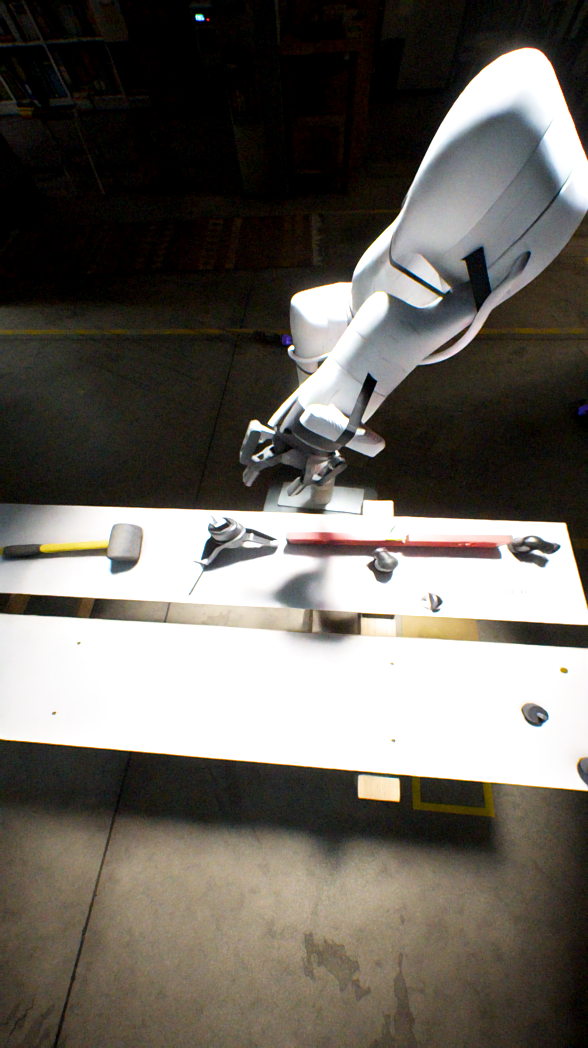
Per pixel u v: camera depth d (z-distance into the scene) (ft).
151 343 6.222
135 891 3.024
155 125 10.716
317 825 3.161
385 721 1.473
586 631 3.770
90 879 3.074
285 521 1.911
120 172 9.392
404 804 3.197
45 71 10.755
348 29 5.991
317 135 7.352
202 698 1.545
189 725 1.501
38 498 4.876
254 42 6.054
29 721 1.538
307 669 1.576
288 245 7.389
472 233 0.483
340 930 2.859
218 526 1.528
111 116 11.238
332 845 3.095
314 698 1.524
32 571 1.853
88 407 5.603
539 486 4.576
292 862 3.058
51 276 7.309
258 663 1.598
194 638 1.660
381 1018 2.641
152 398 5.622
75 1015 2.724
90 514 1.991
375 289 0.750
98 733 1.505
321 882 2.992
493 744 1.419
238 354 5.983
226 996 2.729
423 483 4.681
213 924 2.911
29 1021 2.722
